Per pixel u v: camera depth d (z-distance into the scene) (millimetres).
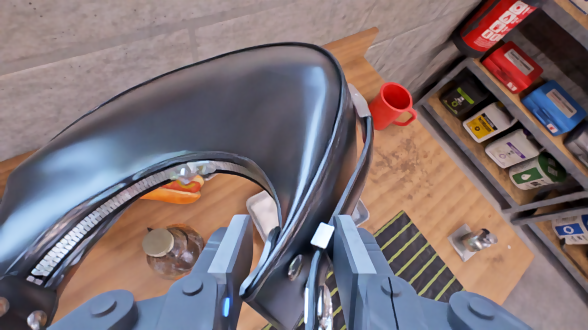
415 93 2078
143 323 60
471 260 577
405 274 527
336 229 99
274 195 121
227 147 168
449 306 61
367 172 139
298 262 96
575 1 1174
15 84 295
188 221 472
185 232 304
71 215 161
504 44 1536
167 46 370
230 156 164
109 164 182
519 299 1571
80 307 59
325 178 109
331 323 96
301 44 205
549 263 1728
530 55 1626
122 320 56
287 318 104
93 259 417
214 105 185
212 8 363
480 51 1121
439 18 943
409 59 1162
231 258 77
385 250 537
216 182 513
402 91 613
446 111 1888
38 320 138
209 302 60
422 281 529
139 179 180
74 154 180
